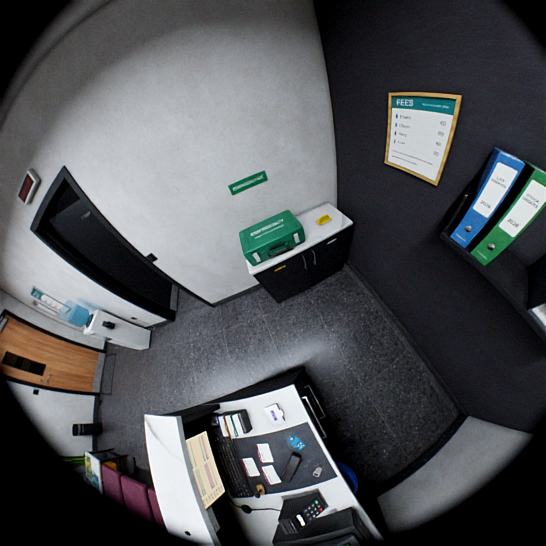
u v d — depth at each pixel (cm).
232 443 21.1
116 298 80.3
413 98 29.1
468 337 28.9
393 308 102.1
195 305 165.7
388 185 69.8
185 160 62.5
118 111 25.1
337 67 47.9
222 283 140.1
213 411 31.7
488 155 14.7
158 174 58.0
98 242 69.4
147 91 28.5
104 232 80.2
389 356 81.7
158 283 149.2
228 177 81.9
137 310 104.7
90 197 35.4
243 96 54.1
